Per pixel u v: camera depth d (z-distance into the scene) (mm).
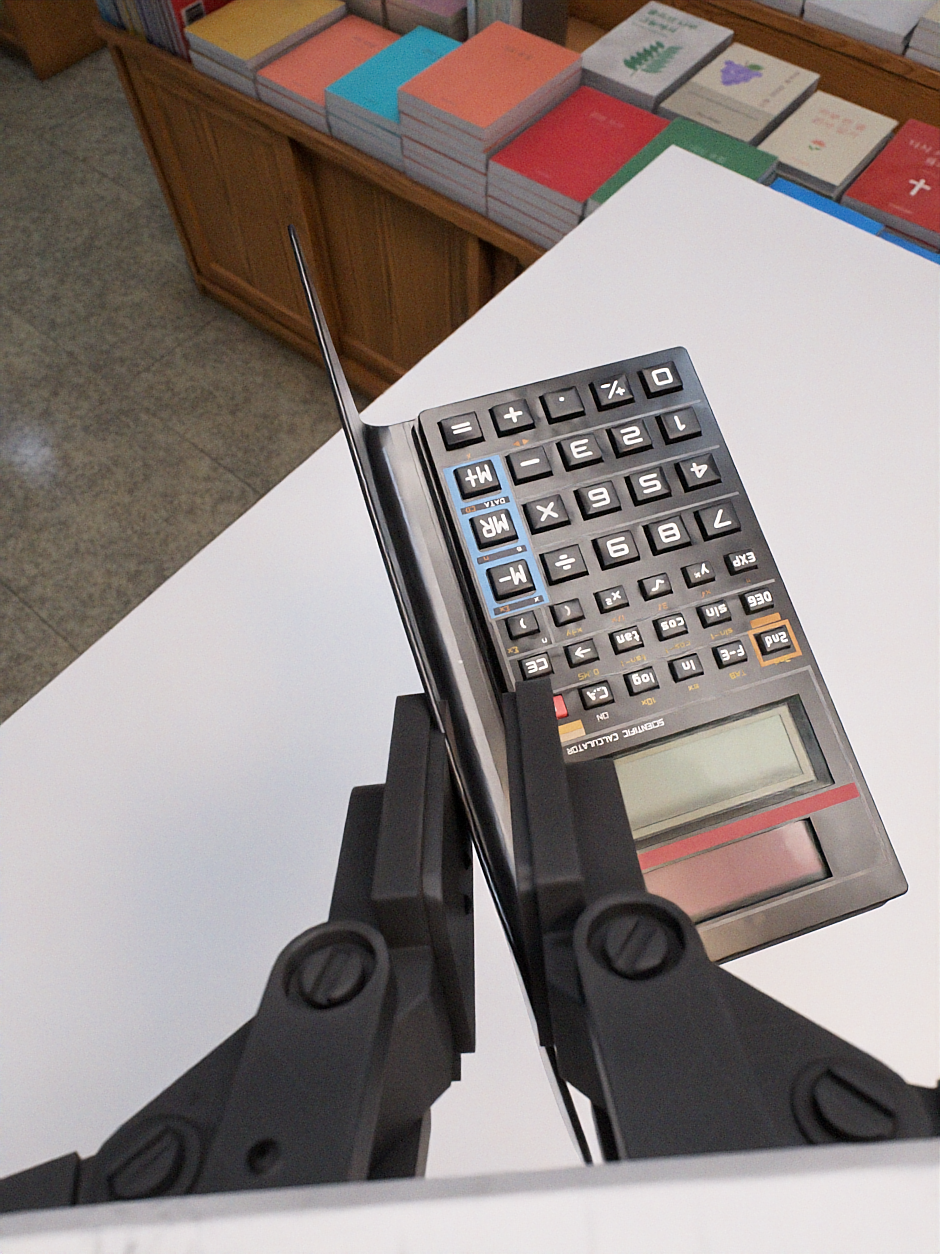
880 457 593
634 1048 70
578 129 1093
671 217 720
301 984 81
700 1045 69
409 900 85
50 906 458
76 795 488
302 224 1458
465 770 184
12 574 1569
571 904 86
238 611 544
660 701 186
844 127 1084
